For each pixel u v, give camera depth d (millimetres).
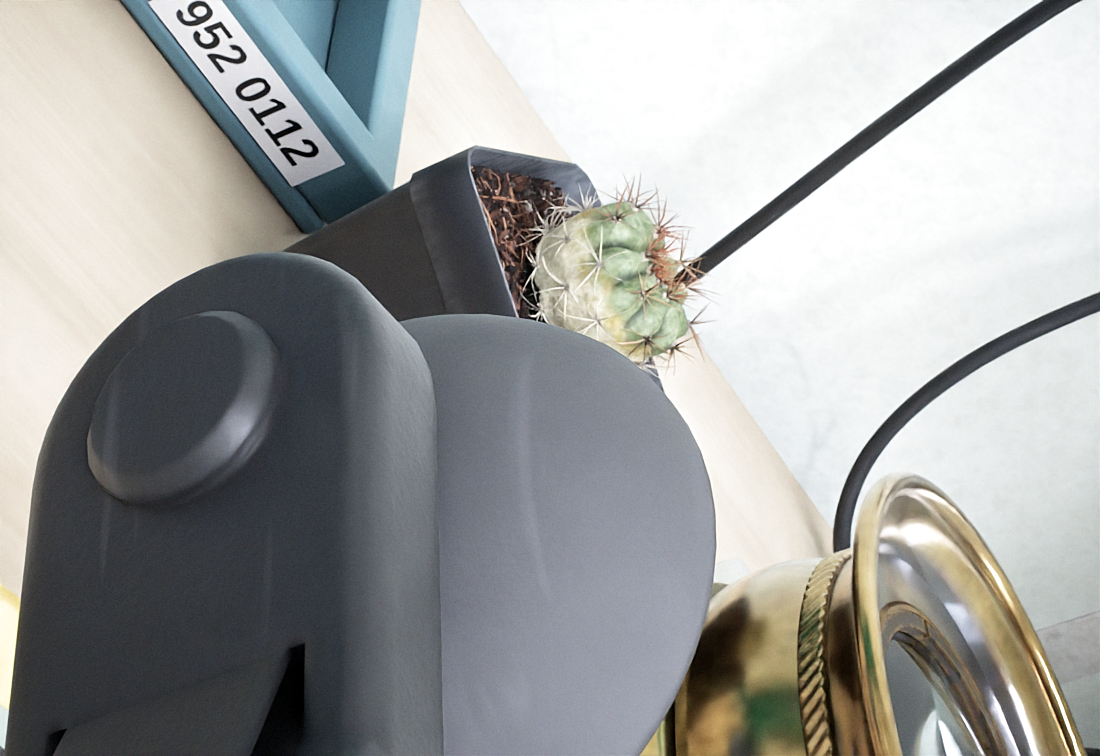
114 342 141
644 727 136
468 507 136
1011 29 713
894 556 525
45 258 463
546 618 134
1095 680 958
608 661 135
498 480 137
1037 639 564
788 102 767
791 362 844
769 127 774
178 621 126
